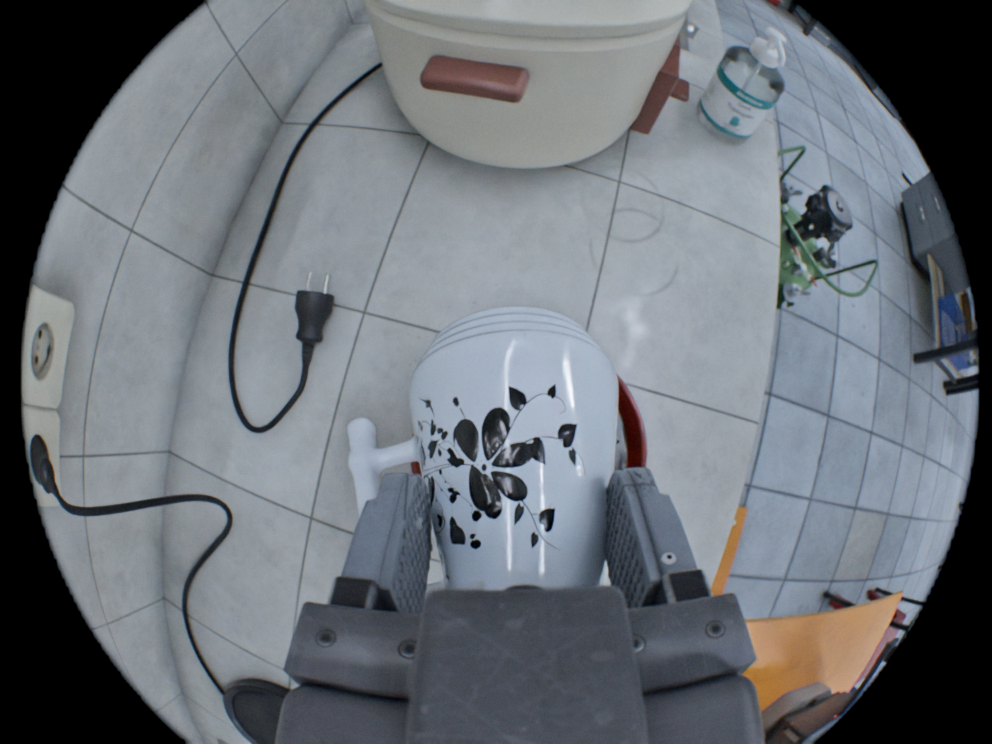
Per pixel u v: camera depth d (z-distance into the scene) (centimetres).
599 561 13.5
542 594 6.2
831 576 120.1
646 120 35.8
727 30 140.8
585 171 41.4
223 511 38.1
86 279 20.9
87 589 20.0
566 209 41.0
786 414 125.0
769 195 41.7
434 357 15.4
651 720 5.6
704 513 38.7
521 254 40.5
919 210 111.1
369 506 11.8
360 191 40.9
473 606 6.1
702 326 40.2
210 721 34.9
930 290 131.5
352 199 40.9
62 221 14.3
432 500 14.7
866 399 125.9
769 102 32.2
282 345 39.6
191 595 37.1
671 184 41.5
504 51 22.2
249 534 38.0
